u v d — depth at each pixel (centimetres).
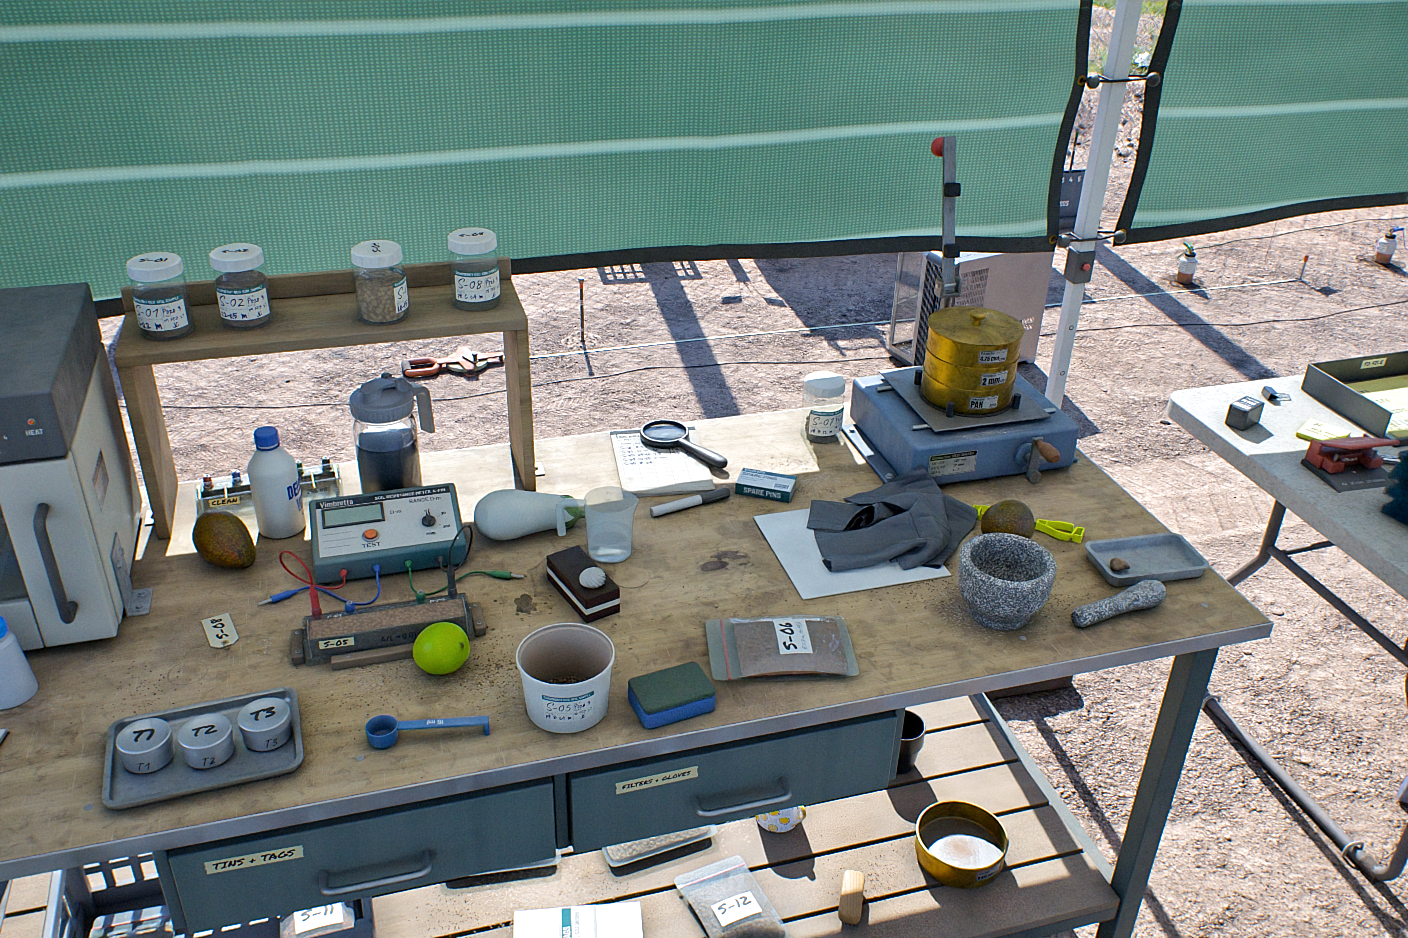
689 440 208.1
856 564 175.7
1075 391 408.9
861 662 159.4
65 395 145.4
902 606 170.1
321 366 408.6
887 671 158.0
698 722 148.7
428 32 175.7
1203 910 225.0
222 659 156.3
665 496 193.4
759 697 152.9
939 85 206.1
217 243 183.9
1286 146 233.1
